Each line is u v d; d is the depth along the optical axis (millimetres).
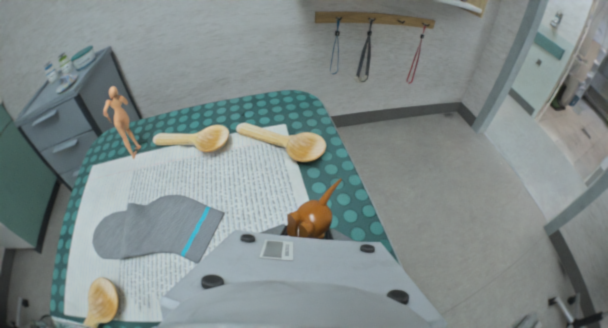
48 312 556
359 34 1134
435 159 1470
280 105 466
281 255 75
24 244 644
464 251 1041
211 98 1182
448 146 1561
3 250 557
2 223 465
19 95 588
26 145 762
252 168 359
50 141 547
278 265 68
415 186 1321
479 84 1539
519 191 1300
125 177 331
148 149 376
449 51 1345
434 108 1751
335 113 1527
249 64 1107
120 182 323
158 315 202
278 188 337
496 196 1274
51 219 950
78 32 616
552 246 988
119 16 677
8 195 556
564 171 1450
